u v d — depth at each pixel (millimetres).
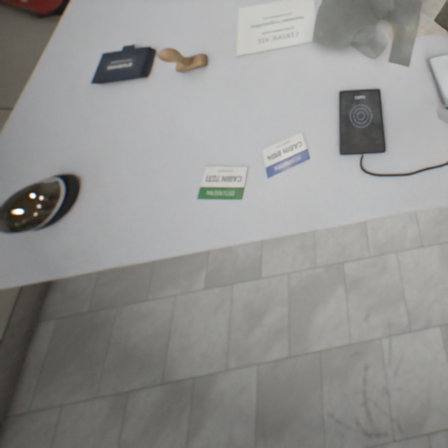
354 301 923
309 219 320
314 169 348
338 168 347
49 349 888
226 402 816
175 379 844
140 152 366
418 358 850
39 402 829
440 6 476
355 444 768
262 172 348
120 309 933
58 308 939
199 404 816
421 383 823
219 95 404
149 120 388
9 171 359
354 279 953
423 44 438
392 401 806
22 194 305
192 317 916
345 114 365
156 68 432
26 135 383
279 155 356
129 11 495
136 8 498
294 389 825
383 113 382
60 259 308
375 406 802
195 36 461
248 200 332
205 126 381
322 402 810
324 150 359
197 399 821
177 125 383
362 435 776
